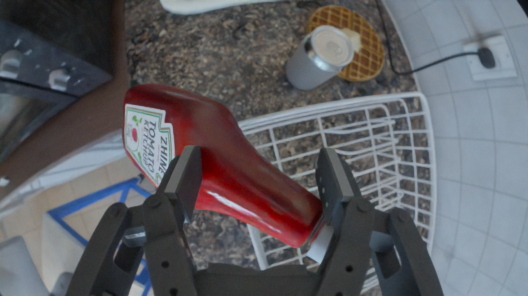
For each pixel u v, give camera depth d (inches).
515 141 4.75
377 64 12.54
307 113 10.38
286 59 12.57
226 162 4.39
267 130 13.27
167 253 2.18
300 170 13.90
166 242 2.29
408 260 2.16
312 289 2.09
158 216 2.81
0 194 10.92
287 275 2.27
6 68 2.57
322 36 8.08
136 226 2.89
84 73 8.31
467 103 8.78
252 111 12.98
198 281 2.18
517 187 5.01
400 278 2.26
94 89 11.42
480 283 8.21
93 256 2.22
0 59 2.11
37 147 11.30
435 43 9.34
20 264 8.21
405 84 13.62
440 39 8.58
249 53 12.28
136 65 11.58
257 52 12.32
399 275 2.30
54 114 10.37
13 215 42.71
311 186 14.16
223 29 11.78
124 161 46.25
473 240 10.04
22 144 10.88
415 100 13.94
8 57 2.38
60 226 16.03
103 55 9.26
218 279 2.20
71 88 8.90
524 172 4.17
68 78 7.69
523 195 4.34
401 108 13.92
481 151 8.57
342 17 11.60
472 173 9.97
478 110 7.85
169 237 2.35
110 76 10.45
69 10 4.74
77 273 1.98
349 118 13.64
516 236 4.80
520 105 3.39
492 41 3.53
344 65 8.66
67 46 5.52
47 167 11.82
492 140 7.16
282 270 2.32
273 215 4.12
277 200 4.08
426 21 8.86
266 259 13.76
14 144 9.25
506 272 5.16
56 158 11.81
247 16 11.73
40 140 11.26
